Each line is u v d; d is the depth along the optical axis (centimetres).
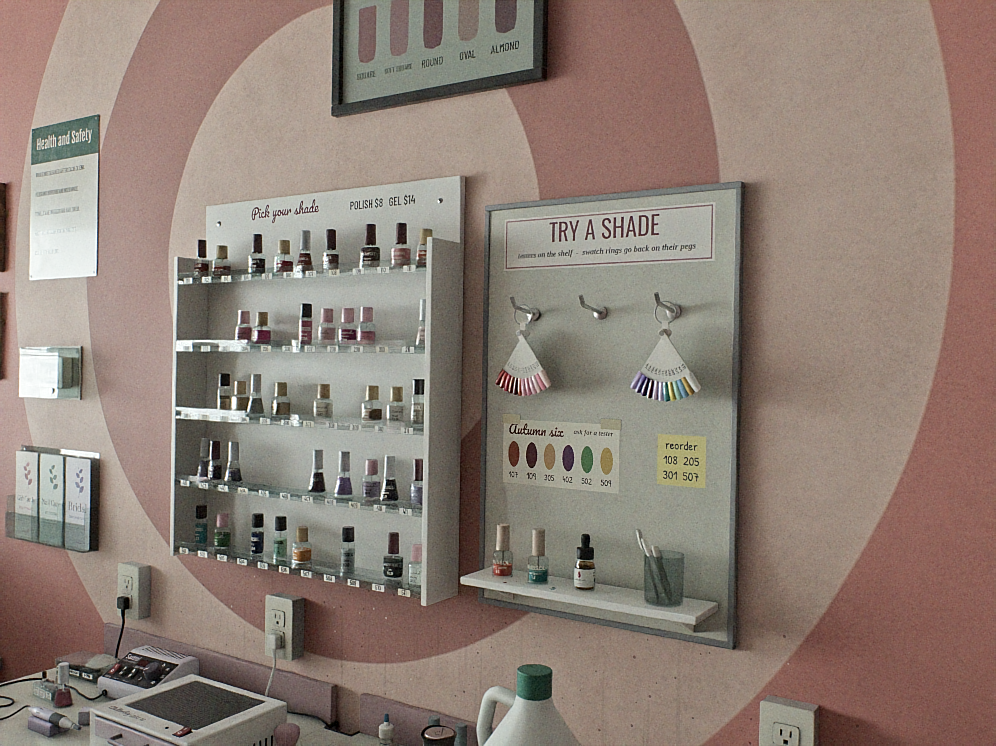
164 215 199.1
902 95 118.4
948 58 115.5
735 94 130.4
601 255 140.2
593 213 140.9
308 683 171.8
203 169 192.2
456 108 156.8
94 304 212.7
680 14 134.9
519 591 137.3
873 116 120.3
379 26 165.2
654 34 137.1
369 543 164.9
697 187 131.6
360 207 166.4
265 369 179.6
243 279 171.7
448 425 152.5
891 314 119.0
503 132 151.6
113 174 209.0
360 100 167.6
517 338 148.3
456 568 155.2
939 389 115.9
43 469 219.9
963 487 114.3
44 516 219.6
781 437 126.6
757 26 128.7
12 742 158.0
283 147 179.4
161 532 199.1
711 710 131.9
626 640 139.2
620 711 139.7
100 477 211.1
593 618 140.4
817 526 123.9
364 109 165.7
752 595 128.7
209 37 191.4
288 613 173.2
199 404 187.3
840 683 122.2
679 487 133.2
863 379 120.8
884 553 119.3
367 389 159.0
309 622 175.0
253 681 179.9
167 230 198.5
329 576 159.5
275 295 178.2
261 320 173.7
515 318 144.3
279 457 177.4
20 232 229.7
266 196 181.9
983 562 113.1
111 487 208.9
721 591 129.7
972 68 114.0
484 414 151.4
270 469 178.7
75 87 217.2
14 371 230.9
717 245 130.3
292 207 175.8
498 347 150.3
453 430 153.8
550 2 146.9
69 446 217.8
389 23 163.9
